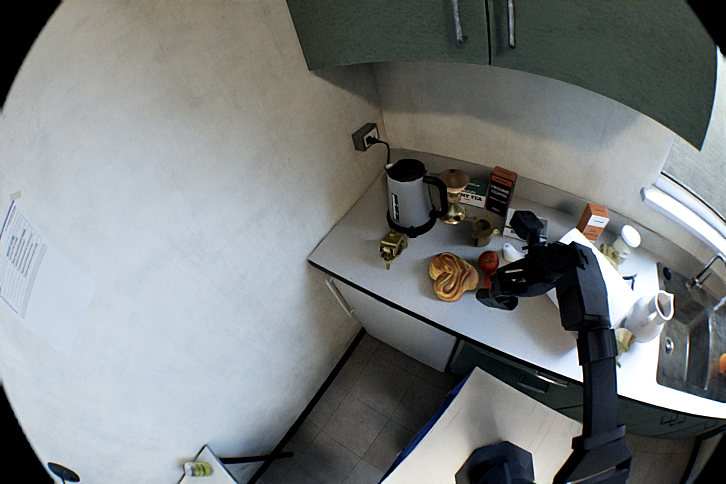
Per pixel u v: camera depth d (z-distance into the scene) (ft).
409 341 3.617
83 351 0.807
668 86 0.402
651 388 1.008
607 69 0.679
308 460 3.612
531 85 1.793
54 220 0.564
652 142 1.191
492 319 2.021
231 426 2.470
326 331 3.851
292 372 3.384
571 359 1.579
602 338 0.595
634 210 1.814
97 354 0.934
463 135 2.753
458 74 2.171
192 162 1.438
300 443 3.865
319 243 3.033
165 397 1.567
